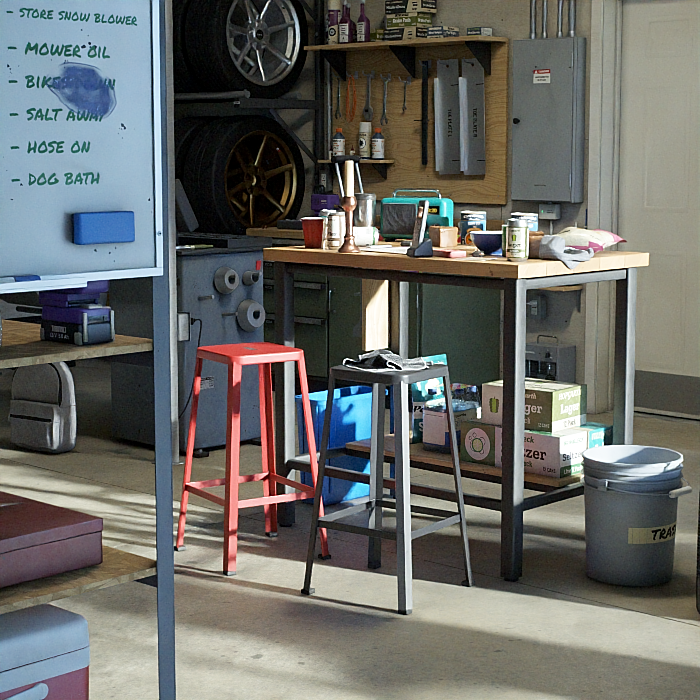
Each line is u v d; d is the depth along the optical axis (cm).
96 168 253.7
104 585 265.3
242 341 663.8
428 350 743.2
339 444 558.5
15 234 243.4
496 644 403.0
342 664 387.4
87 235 250.3
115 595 447.1
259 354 471.0
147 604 438.3
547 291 763.8
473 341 767.6
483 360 774.7
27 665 264.4
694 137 714.4
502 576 462.0
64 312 266.1
